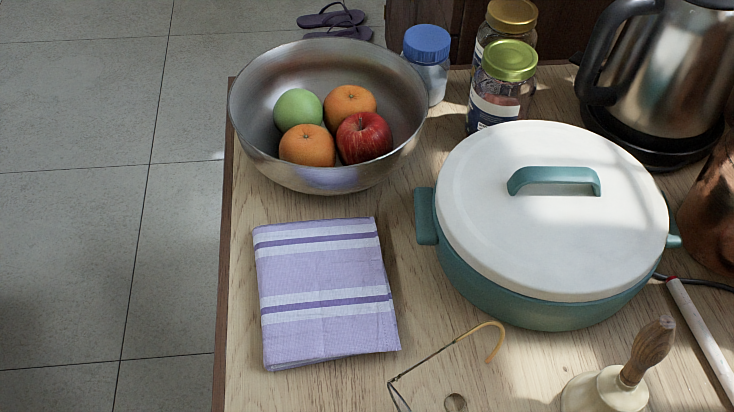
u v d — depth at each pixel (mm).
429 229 676
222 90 2056
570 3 1163
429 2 1353
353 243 717
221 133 1932
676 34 720
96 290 1578
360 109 806
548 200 654
